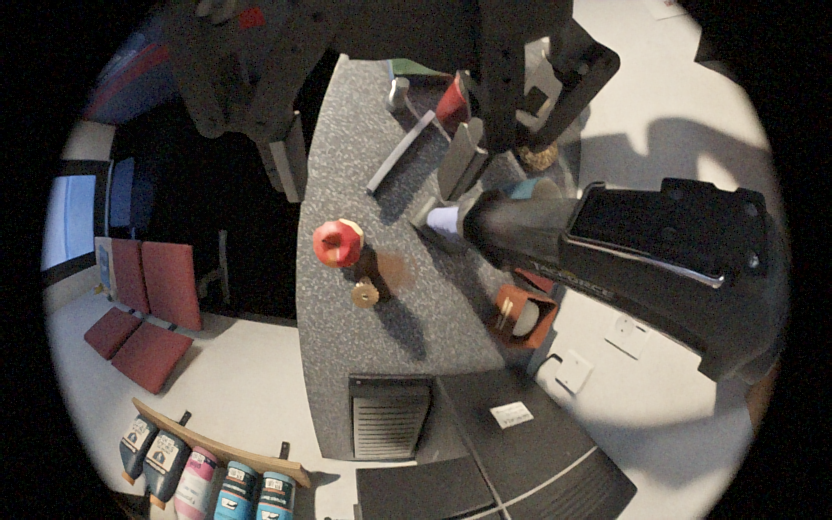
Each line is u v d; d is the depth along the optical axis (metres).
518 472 0.184
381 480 0.170
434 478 0.181
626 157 0.235
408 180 0.291
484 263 0.358
